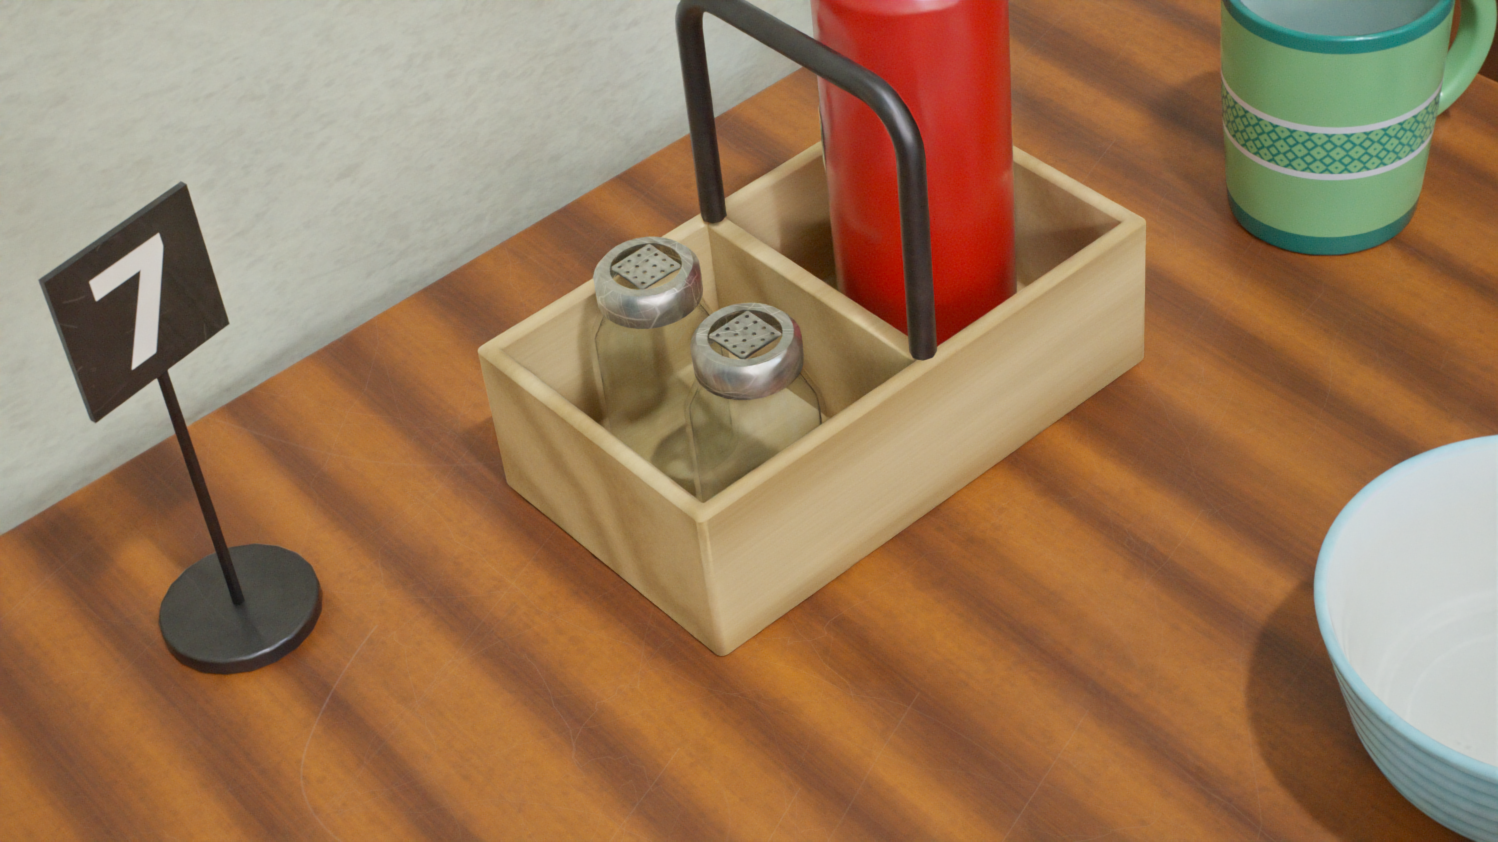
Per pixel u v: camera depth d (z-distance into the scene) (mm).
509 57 1067
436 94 1049
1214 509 909
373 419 991
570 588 911
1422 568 825
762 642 882
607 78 1112
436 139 1061
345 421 992
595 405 959
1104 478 927
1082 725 840
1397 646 823
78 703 893
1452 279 990
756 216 970
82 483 1021
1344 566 795
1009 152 909
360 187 1045
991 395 912
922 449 899
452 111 1060
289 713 879
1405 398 942
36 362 977
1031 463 936
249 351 1047
